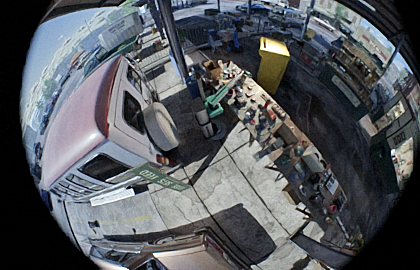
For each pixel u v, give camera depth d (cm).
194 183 186.6
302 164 130.0
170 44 233.1
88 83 83.7
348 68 273.4
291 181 118.7
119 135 70.2
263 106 185.2
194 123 261.8
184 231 123.6
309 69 378.9
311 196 96.6
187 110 282.8
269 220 133.0
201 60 407.5
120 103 88.1
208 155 219.5
